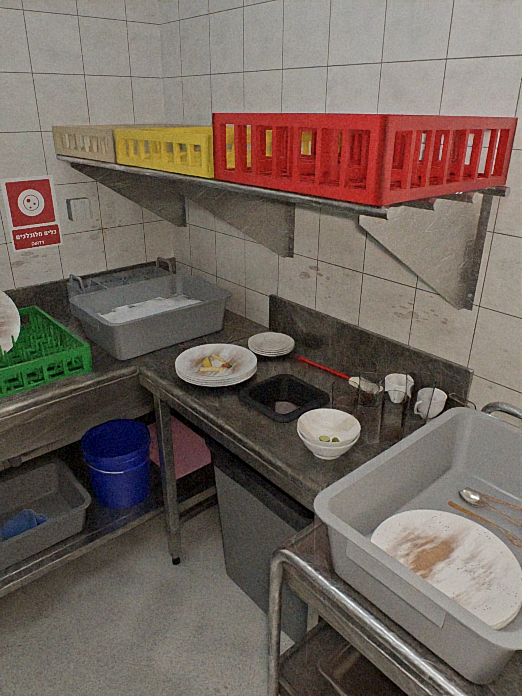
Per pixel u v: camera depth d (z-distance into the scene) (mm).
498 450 1143
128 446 2187
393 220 1073
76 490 1950
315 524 1048
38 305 2126
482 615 825
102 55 1995
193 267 2409
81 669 1680
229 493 1784
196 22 1926
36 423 1579
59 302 2181
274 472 1270
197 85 2024
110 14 1963
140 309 2071
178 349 1899
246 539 1798
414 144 943
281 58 1665
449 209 1206
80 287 2222
